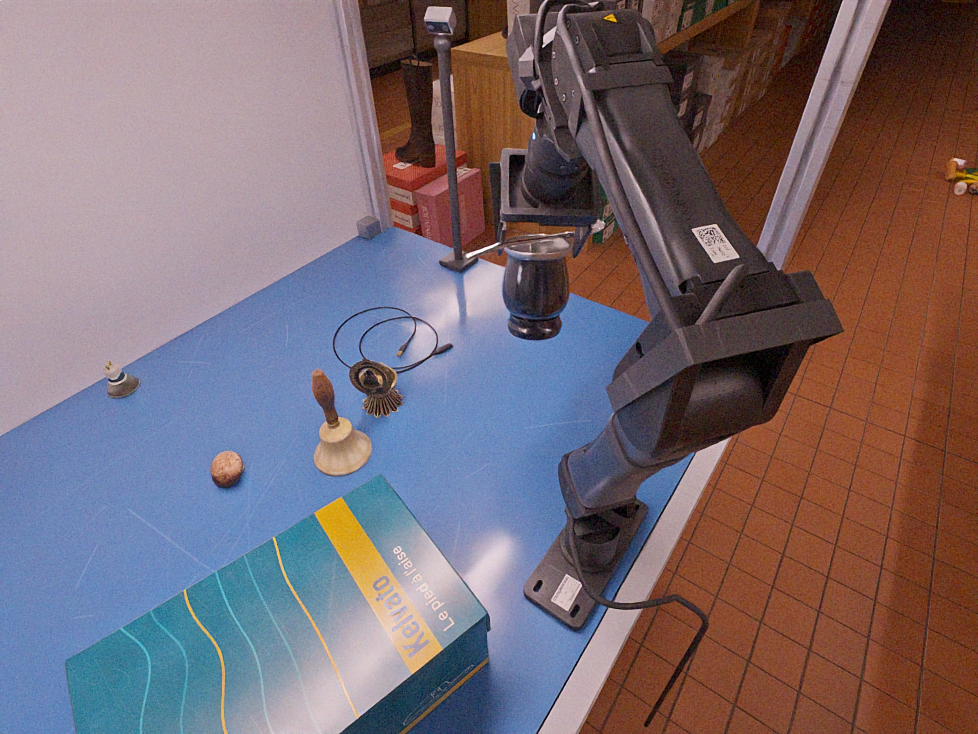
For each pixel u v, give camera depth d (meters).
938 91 4.307
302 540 0.542
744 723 1.162
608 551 0.603
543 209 0.536
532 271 0.594
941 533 1.479
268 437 0.798
